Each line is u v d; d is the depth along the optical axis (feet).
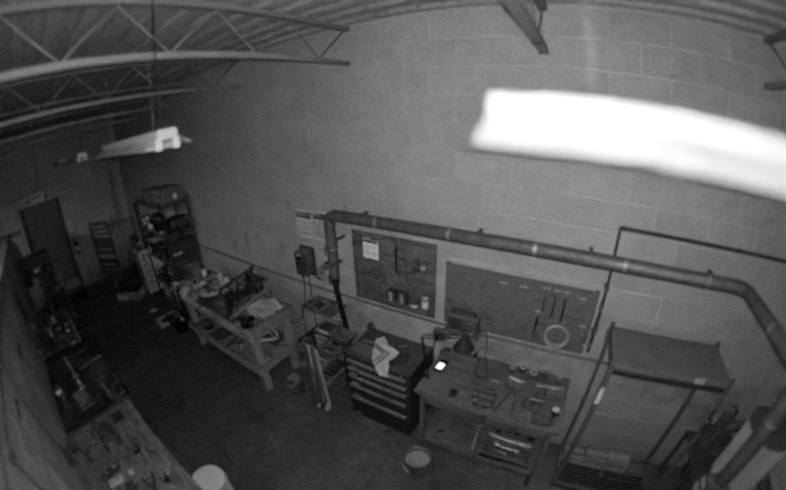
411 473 8.111
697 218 5.256
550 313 7.670
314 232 10.870
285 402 11.112
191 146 13.343
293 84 9.304
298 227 11.190
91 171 17.872
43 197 14.713
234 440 9.259
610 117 1.444
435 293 9.277
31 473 2.113
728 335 5.364
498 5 5.893
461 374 8.577
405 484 8.123
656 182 5.558
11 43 2.514
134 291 17.081
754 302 3.921
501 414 7.164
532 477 7.905
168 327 14.971
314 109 9.223
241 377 12.168
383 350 9.753
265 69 9.645
